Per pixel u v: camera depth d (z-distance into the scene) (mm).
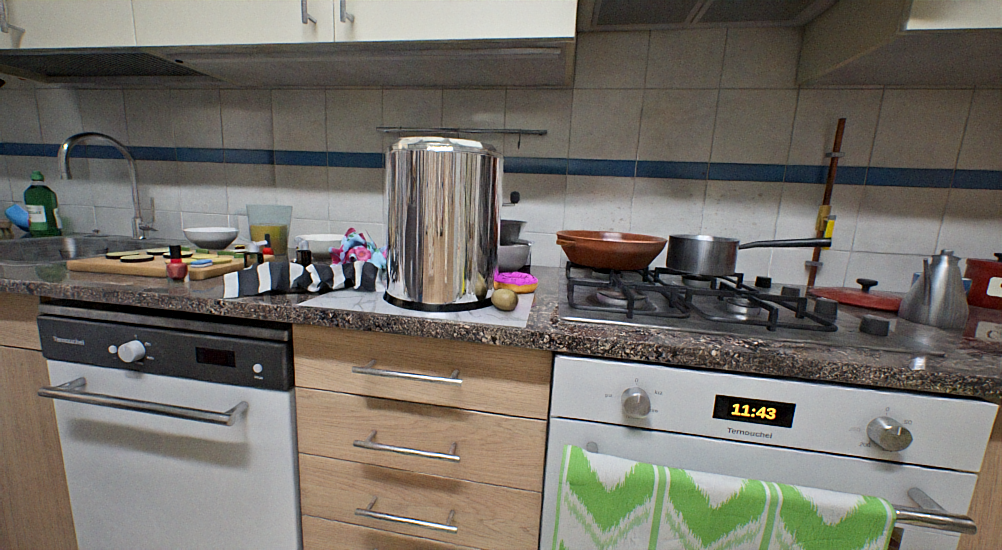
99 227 1471
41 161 1467
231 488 785
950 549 539
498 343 605
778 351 555
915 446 525
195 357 741
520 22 791
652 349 566
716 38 1026
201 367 742
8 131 1469
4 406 876
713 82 1044
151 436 799
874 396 523
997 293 879
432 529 680
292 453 750
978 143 968
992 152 966
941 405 511
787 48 1003
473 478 699
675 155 1090
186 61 1004
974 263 912
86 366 798
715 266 884
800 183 1049
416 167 631
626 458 598
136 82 1289
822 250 1067
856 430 535
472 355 660
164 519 832
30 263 884
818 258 1044
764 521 512
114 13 943
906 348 575
